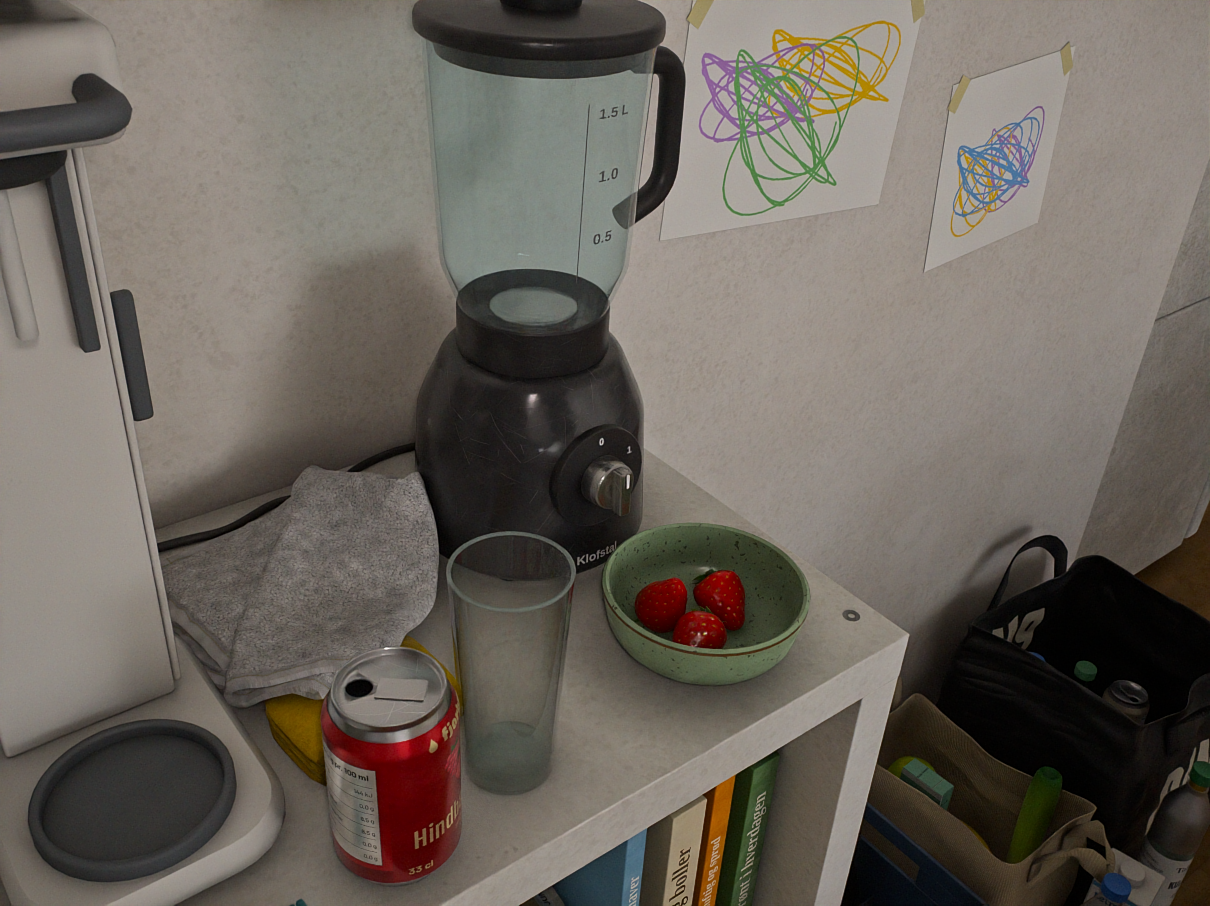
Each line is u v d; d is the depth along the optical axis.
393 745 0.538
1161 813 1.522
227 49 0.721
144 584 0.625
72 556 0.591
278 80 0.750
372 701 0.552
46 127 0.360
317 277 0.832
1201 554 2.509
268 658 0.693
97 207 0.715
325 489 0.816
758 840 0.917
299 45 0.748
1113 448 2.005
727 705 0.721
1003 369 1.527
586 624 0.778
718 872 0.913
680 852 0.844
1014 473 1.690
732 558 0.799
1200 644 1.733
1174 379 2.034
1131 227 1.569
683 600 0.750
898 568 1.599
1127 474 2.099
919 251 1.285
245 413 0.847
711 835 0.876
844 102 1.095
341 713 0.541
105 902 0.553
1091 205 1.475
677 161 0.791
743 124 1.026
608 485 0.760
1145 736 1.503
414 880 0.590
